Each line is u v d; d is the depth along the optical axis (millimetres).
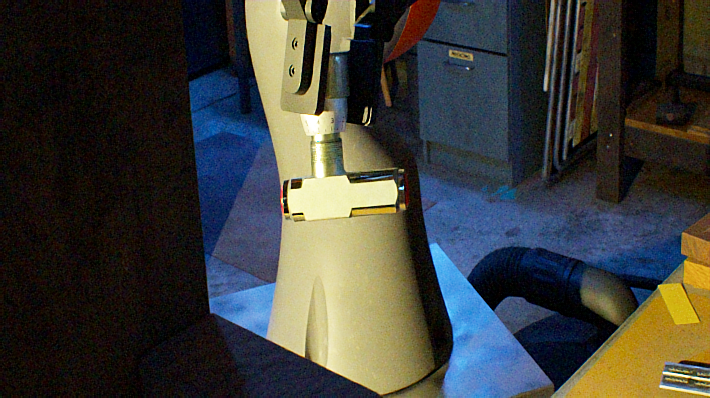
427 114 4015
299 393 344
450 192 3863
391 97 4798
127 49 350
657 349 949
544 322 1698
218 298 1454
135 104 356
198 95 5032
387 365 1222
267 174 4126
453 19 3821
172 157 372
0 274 324
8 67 316
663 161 3548
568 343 1599
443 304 1305
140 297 370
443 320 1290
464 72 3845
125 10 347
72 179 340
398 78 4935
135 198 362
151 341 377
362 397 340
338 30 1133
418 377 1239
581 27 3980
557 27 3599
